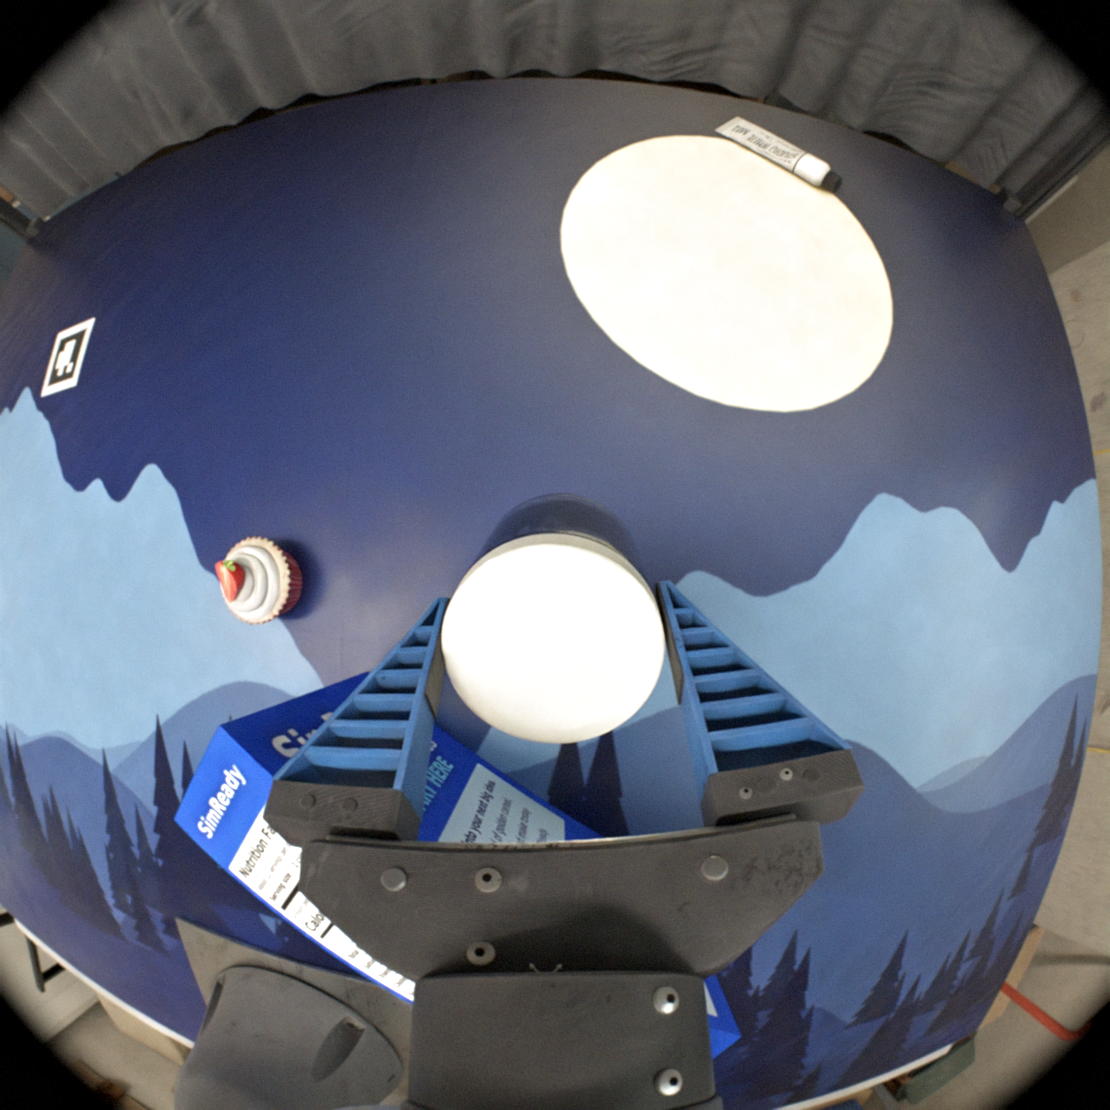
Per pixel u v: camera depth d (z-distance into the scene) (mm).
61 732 403
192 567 418
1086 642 409
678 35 385
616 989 67
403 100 463
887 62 328
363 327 435
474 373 431
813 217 447
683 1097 51
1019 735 402
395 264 441
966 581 416
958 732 404
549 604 168
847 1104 708
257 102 459
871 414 429
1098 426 807
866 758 404
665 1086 51
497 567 165
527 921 89
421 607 416
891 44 298
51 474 427
